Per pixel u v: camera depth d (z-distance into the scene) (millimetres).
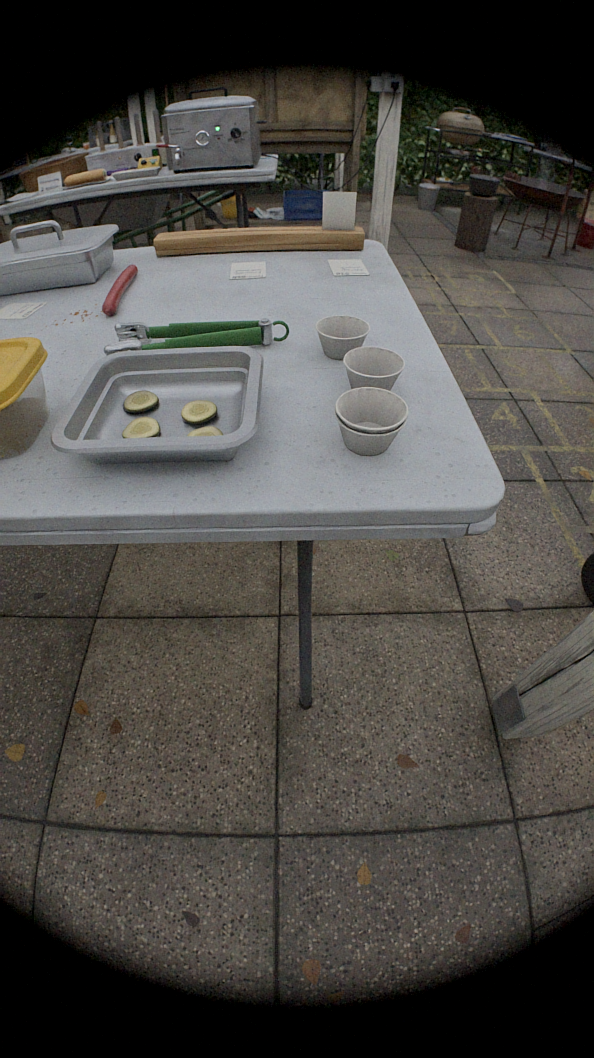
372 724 913
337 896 708
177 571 1175
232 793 826
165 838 770
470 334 2091
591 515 1298
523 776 832
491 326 2162
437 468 356
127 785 831
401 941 653
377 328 524
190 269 682
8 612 1090
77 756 864
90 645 1033
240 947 651
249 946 652
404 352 484
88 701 943
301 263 689
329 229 724
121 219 2227
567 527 1266
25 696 945
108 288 641
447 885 712
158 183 1471
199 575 1166
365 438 342
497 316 2249
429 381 443
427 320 2188
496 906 680
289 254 723
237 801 817
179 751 878
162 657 1015
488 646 1025
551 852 734
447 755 867
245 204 1885
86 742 884
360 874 729
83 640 1041
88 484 347
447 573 1164
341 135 2408
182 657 1015
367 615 1084
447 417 402
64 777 835
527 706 750
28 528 337
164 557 1207
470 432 387
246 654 1019
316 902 702
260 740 894
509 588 1130
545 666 695
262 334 481
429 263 2818
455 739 888
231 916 685
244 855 754
